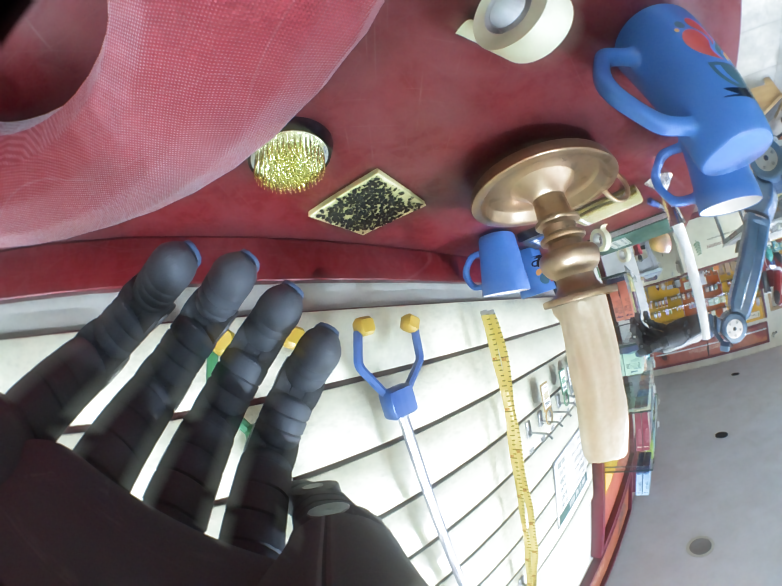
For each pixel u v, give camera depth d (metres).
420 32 0.113
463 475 0.454
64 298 0.137
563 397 0.764
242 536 0.060
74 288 0.141
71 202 0.062
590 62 0.135
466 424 0.489
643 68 0.104
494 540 0.468
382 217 0.340
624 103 0.105
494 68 0.148
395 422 0.389
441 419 0.464
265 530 0.067
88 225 0.086
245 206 0.245
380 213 0.331
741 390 2.540
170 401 0.078
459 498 0.434
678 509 1.428
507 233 0.479
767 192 0.280
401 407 0.345
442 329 0.502
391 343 0.418
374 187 0.270
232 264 0.086
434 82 0.158
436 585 0.352
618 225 0.568
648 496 1.824
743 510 0.892
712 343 3.909
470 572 0.403
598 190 0.304
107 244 0.174
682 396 3.553
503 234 0.477
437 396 0.456
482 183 0.267
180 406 0.209
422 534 0.363
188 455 0.070
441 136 0.222
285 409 0.108
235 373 0.103
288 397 0.111
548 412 0.731
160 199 0.109
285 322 0.105
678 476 1.841
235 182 0.204
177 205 0.195
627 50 0.099
